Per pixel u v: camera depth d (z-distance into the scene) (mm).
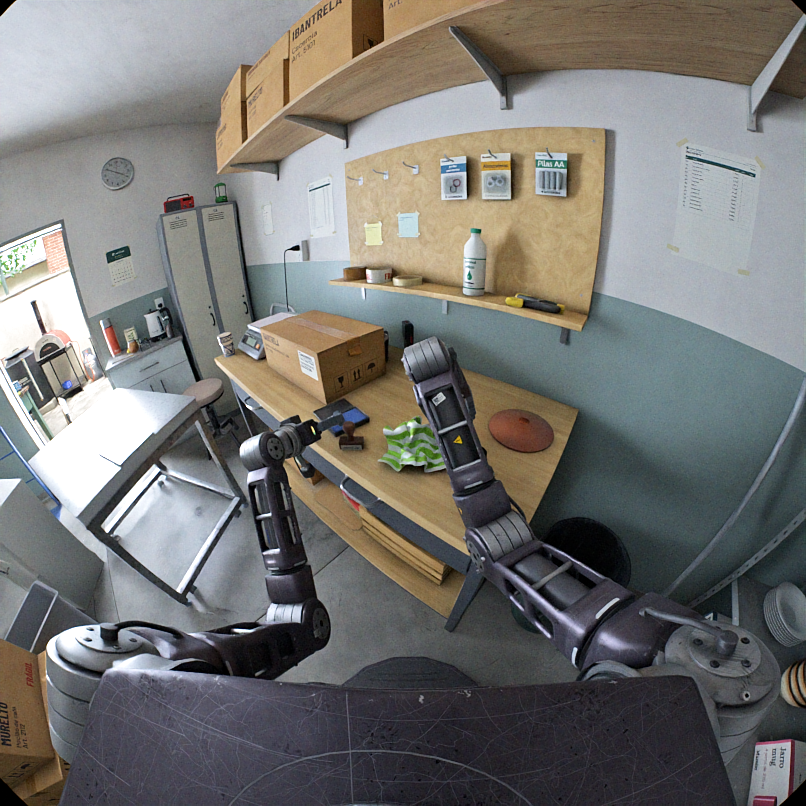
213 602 974
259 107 689
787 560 322
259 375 1053
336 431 732
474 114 572
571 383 801
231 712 56
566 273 656
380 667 661
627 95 305
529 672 739
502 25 242
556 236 624
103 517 593
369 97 608
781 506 353
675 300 490
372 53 369
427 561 927
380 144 808
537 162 532
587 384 765
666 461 649
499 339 911
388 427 686
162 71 567
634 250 514
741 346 392
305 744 51
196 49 529
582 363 751
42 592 448
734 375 428
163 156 1250
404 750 52
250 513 1472
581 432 839
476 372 1032
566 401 837
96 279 1265
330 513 1287
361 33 372
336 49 405
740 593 394
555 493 1006
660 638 110
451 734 57
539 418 747
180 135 1253
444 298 814
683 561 666
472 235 712
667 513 686
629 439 724
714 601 568
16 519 468
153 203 1390
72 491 561
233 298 1949
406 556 1030
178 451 1897
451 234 824
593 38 205
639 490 747
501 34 272
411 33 297
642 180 410
